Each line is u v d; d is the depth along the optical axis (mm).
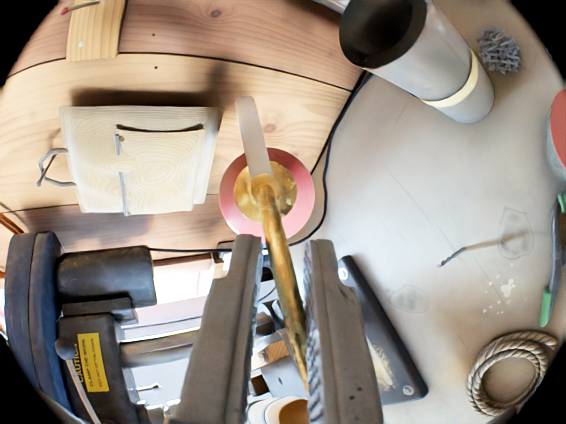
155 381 451
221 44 263
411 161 331
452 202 280
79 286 268
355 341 57
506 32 150
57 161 259
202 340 54
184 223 504
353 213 447
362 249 433
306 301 84
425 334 315
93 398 174
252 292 70
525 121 173
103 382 198
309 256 89
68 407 135
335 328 60
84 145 212
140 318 547
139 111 236
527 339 161
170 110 257
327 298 69
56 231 343
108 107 216
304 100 389
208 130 294
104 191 262
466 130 248
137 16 185
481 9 166
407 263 350
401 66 135
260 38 276
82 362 200
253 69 310
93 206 283
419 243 330
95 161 222
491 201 230
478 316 241
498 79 191
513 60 155
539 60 121
